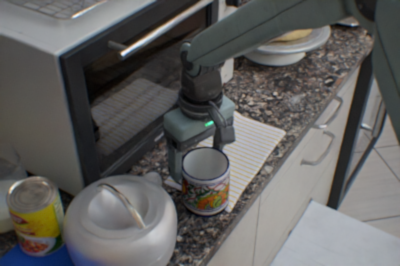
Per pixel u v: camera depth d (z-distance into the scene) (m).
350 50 1.318
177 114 0.752
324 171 1.630
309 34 1.225
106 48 0.741
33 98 0.767
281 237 1.411
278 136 1.023
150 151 0.989
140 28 0.797
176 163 0.788
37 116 0.789
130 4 0.804
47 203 0.734
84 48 0.701
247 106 1.114
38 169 0.887
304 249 0.799
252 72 1.230
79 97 0.727
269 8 0.498
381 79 0.404
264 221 1.186
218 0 0.986
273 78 1.208
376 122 1.643
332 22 0.435
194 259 0.781
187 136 0.743
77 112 0.735
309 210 0.866
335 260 0.783
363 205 2.096
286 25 0.480
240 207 0.869
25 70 0.737
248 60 1.277
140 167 0.951
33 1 0.809
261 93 1.155
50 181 0.772
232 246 1.031
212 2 0.968
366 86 1.555
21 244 0.779
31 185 0.764
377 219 2.037
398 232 1.983
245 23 0.539
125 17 0.777
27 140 0.852
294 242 0.810
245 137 1.021
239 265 1.128
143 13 0.790
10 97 0.805
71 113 0.737
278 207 1.258
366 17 0.398
